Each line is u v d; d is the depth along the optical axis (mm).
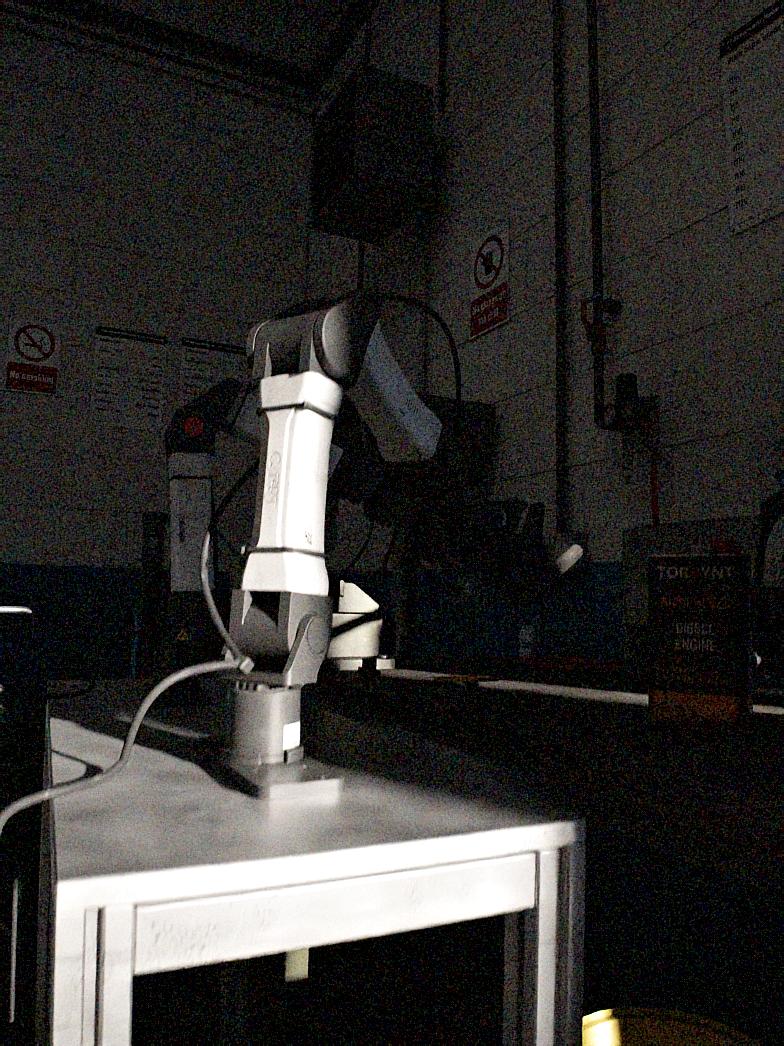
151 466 3229
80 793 545
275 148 3605
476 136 2322
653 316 1622
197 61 3452
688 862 624
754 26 1412
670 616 850
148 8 3363
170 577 1162
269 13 3639
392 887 454
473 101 2350
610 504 1705
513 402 2062
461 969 2086
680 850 632
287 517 660
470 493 955
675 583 851
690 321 1529
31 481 3007
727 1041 1008
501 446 2099
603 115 1800
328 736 800
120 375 3193
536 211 2021
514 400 2064
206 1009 1805
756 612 714
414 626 1988
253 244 3514
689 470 1509
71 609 3040
